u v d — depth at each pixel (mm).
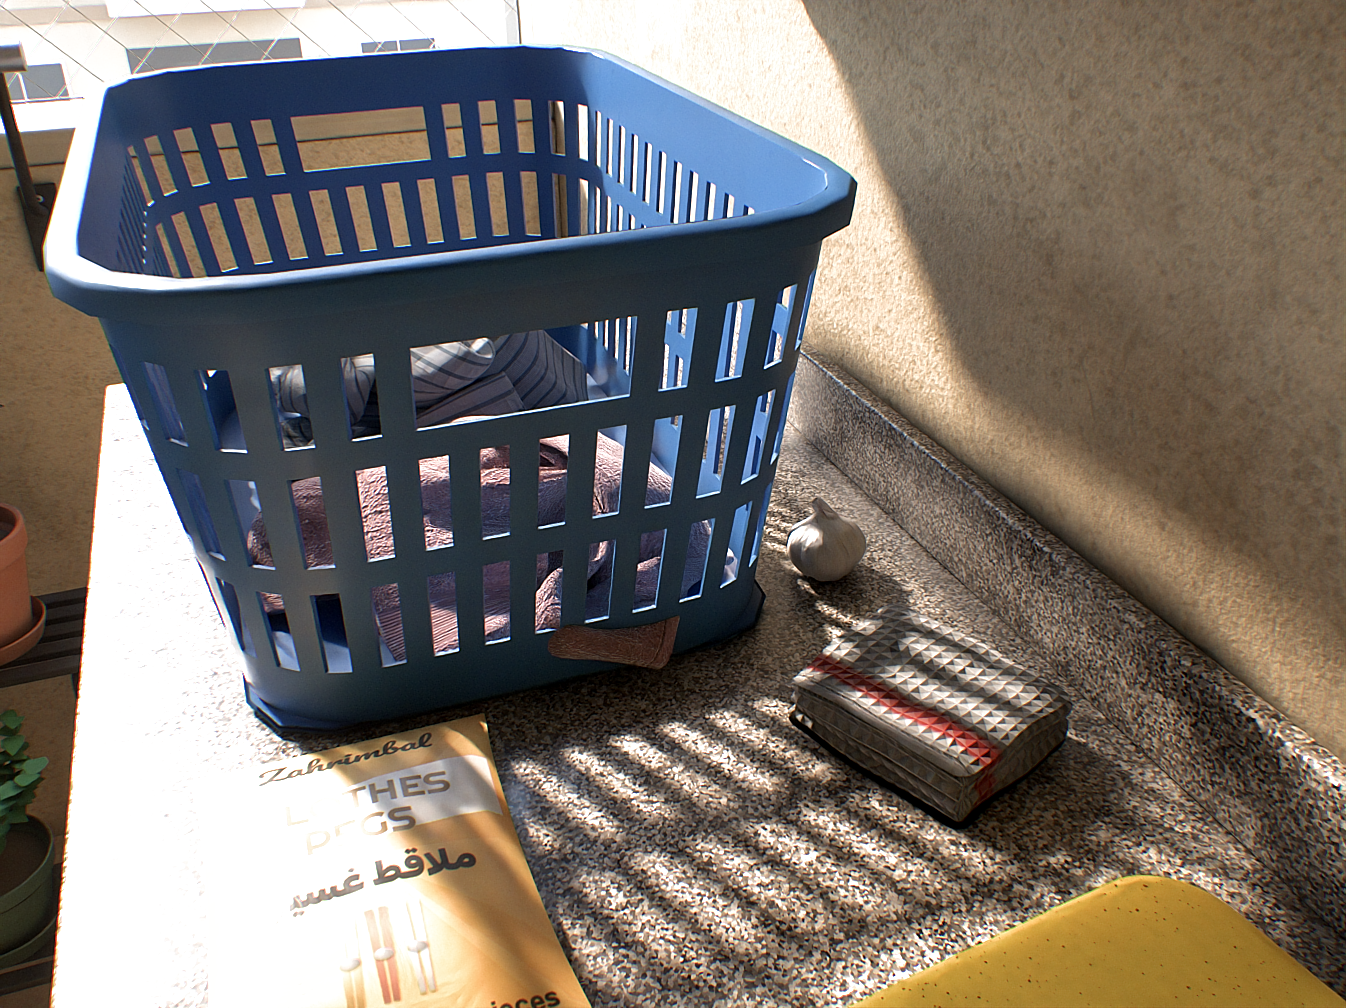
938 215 768
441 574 692
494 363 945
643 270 557
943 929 544
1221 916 424
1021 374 715
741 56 1004
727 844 591
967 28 703
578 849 590
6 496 1553
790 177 692
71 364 1508
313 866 538
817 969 526
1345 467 510
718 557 694
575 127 1037
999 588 746
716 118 781
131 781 637
